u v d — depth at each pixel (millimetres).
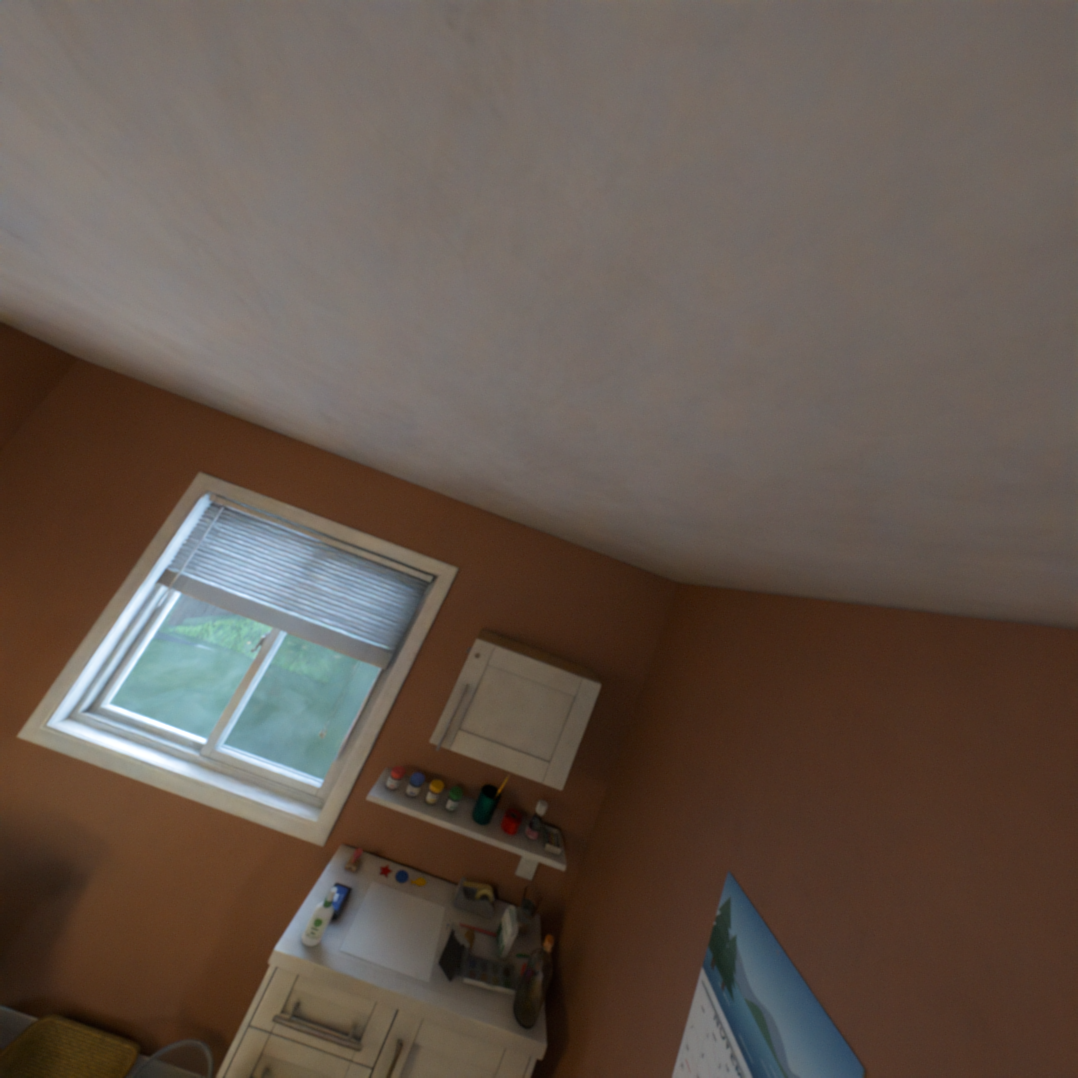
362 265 264
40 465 1431
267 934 1216
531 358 301
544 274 212
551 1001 1141
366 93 153
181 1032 1151
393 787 1231
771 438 288
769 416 263
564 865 1190
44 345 1418
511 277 223
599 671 1466
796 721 751
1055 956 366
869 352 185
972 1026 395
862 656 680
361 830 1294
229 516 1463
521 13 115
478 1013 943
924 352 174
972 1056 387
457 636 1444
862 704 643
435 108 149
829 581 643
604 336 244
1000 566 357
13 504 1397
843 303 166
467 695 1233
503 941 1106
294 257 284
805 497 365
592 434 403
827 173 125
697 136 128
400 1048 883
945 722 525
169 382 1240
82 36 174
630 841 1108
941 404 200
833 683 711
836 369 202
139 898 1205
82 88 203
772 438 288
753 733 843
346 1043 877
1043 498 242
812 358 201
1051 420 185
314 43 143
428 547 1500
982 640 525
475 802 1327
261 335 478
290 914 1231
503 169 163
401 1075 910
